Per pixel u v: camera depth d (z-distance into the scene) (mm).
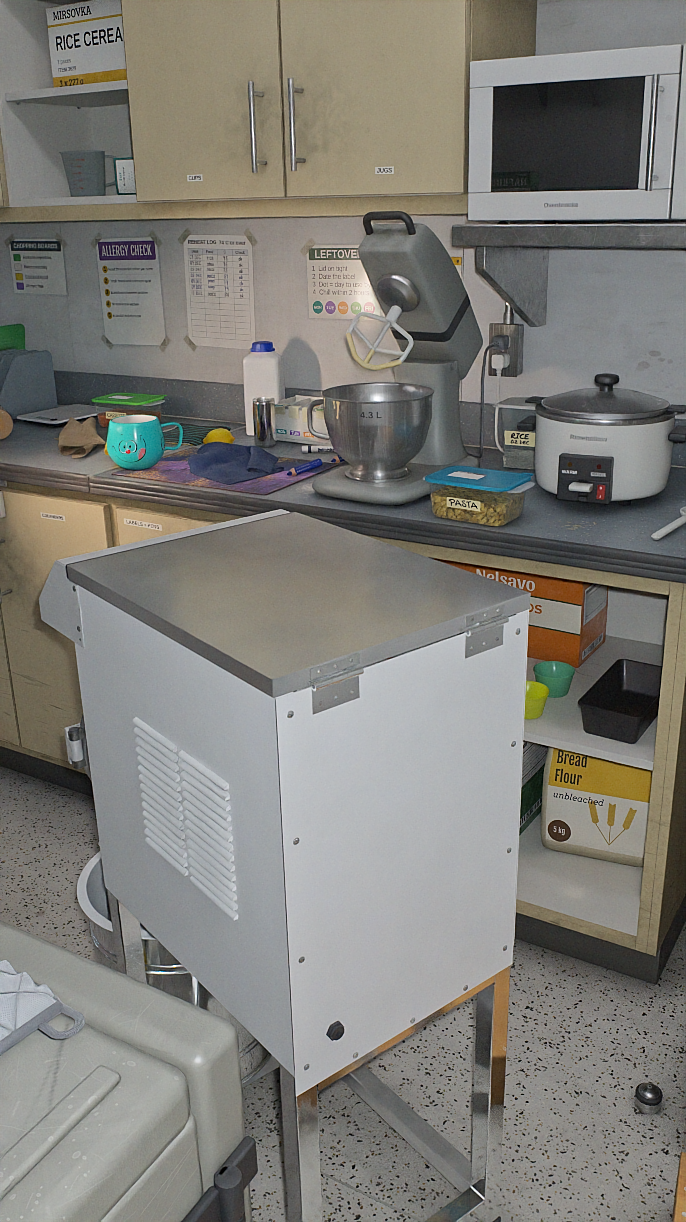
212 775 1161
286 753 1050
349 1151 1734
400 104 1981
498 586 1241
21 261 3040
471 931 1326
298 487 2159
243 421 2792
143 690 1259
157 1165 609
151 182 2321
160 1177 613
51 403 3011
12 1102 602
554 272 2276
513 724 1265
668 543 1762
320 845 1115
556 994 2068
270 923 1144
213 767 1161
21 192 2584
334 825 1120
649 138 1691
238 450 2340
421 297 2018
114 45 2422
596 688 2063
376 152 2036
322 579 1277
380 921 1210
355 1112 1809
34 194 2619
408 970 1268
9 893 2413
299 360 2674
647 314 2205
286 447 2512
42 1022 641
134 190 2522
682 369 2205
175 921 1354
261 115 2134
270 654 1069
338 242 2514
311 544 1408
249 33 2090
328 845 1123
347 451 2010
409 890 1228
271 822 1087
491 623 1178
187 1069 641
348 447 2002
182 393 2865
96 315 2965
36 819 2704
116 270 2875
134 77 2257
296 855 1097
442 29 1897
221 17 2110
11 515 2499
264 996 1200
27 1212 535
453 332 2100
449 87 1925
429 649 1139
